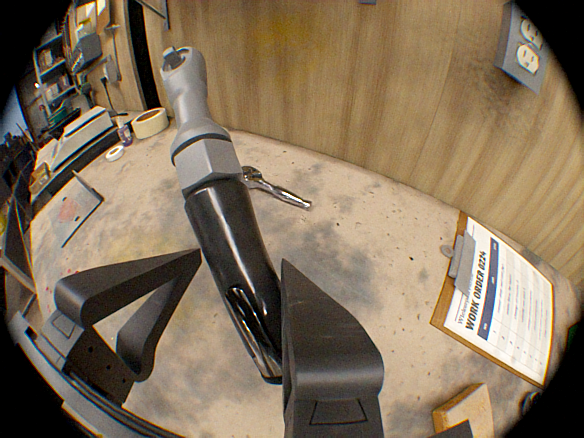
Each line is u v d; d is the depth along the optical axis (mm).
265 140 425
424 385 137
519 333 139
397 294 211
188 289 211
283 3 220
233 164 110
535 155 158
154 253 239
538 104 115
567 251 157
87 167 394
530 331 133
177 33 332
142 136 462
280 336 89
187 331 179
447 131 242
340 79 281
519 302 170
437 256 242
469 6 98
